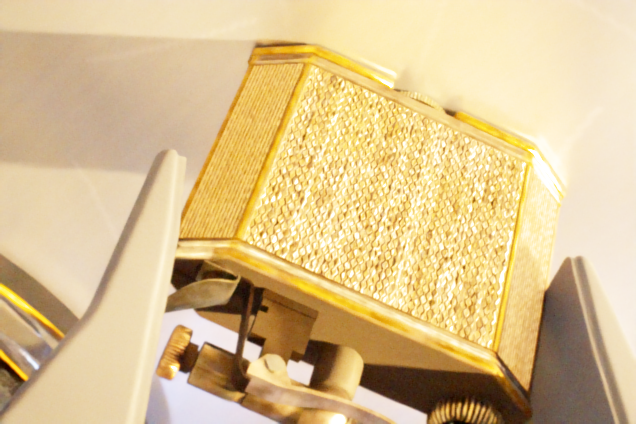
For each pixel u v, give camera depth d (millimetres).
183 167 148
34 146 195
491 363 147
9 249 210
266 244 147
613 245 184
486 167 170
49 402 115
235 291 146
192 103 184
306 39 173
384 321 145
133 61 181
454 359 146
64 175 197
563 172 178
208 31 175
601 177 177
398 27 169
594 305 154
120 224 201
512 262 160
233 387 140
